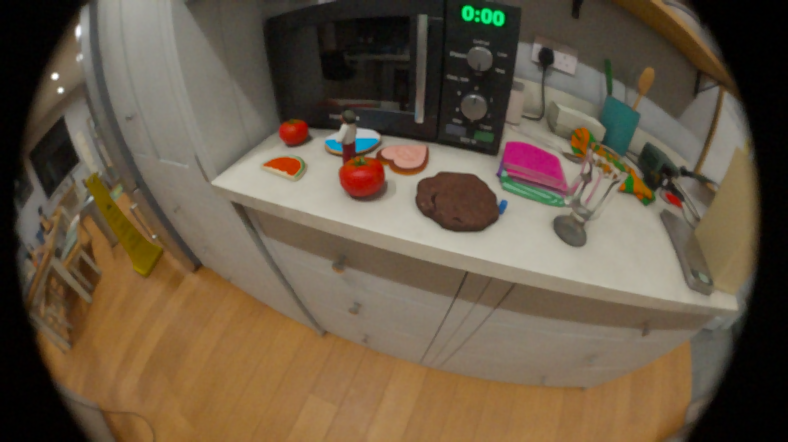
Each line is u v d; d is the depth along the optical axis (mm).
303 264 526
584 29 349
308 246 452
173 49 194
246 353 918
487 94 313
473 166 364
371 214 289
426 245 257
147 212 825
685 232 206
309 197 315
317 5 282
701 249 163
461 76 310
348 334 852
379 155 376
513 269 233
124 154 611
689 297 130
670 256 197
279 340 991
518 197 309
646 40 227
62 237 1143
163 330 901
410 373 895
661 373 478
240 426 632
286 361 917
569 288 219
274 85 440
